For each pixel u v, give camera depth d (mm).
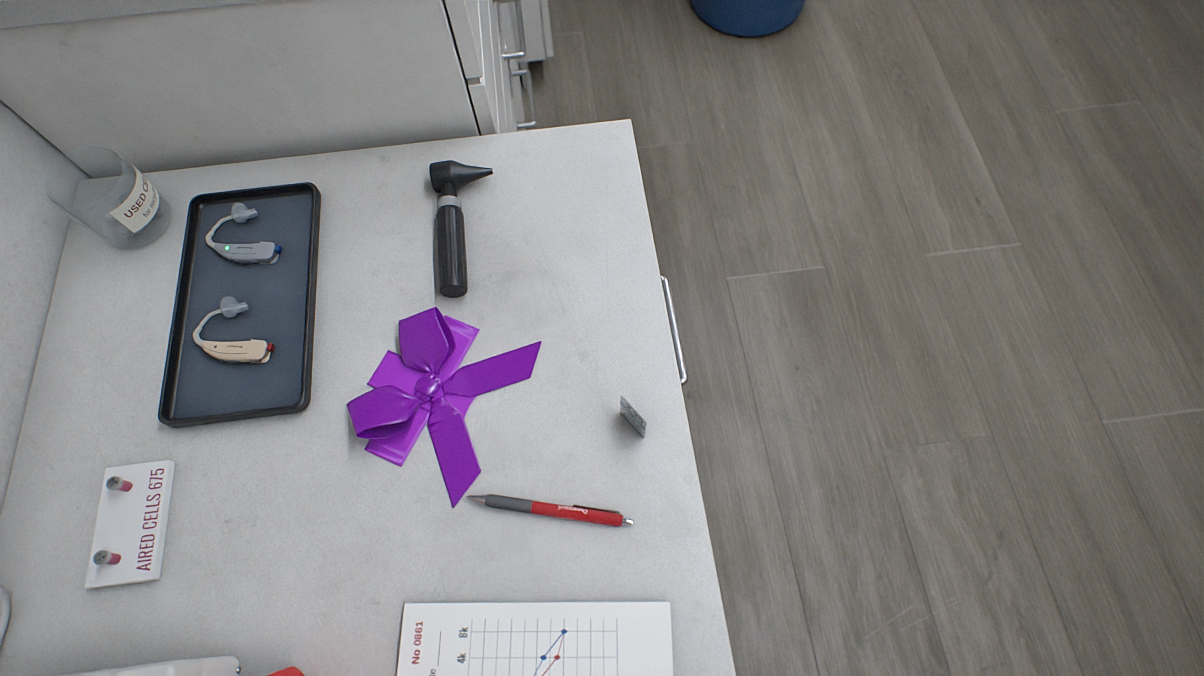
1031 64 1721
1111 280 1462
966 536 1249
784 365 1395
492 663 490
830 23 1793
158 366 603
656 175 1599
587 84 1720
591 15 1821
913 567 1228
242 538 540
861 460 1311
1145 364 1381
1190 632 1176
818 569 1230
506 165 687
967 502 1274
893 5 1816
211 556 534
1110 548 1236
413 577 525
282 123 669
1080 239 1506
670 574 523
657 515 541
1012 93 1683
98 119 635
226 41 574
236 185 683
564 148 695
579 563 527
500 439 569
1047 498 1275
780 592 1215
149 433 577
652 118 1671
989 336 1413
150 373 600
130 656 506
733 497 1286
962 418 1342
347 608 517
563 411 578
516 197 671
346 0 553
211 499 553
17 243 605
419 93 656
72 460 569
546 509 534
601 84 1719
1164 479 1285
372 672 498
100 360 606
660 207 1562
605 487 551
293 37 579
